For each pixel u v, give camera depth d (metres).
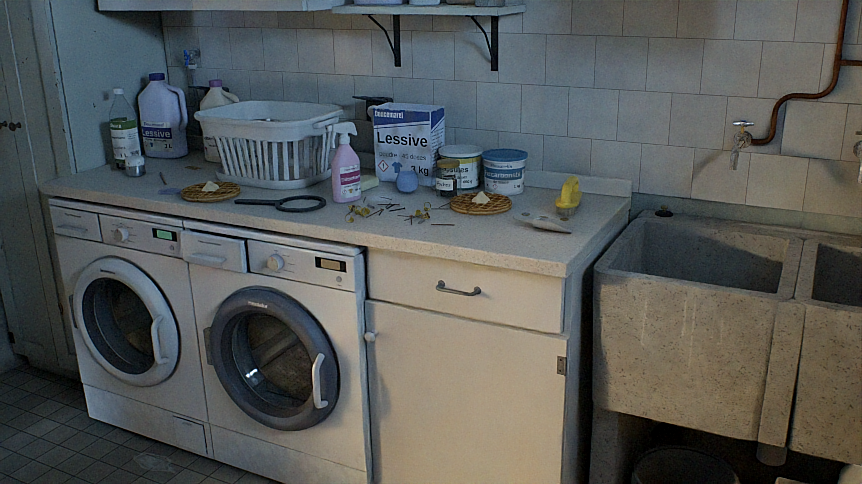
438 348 2.077
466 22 2.409
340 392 2.244
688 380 1.845
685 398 1.864
